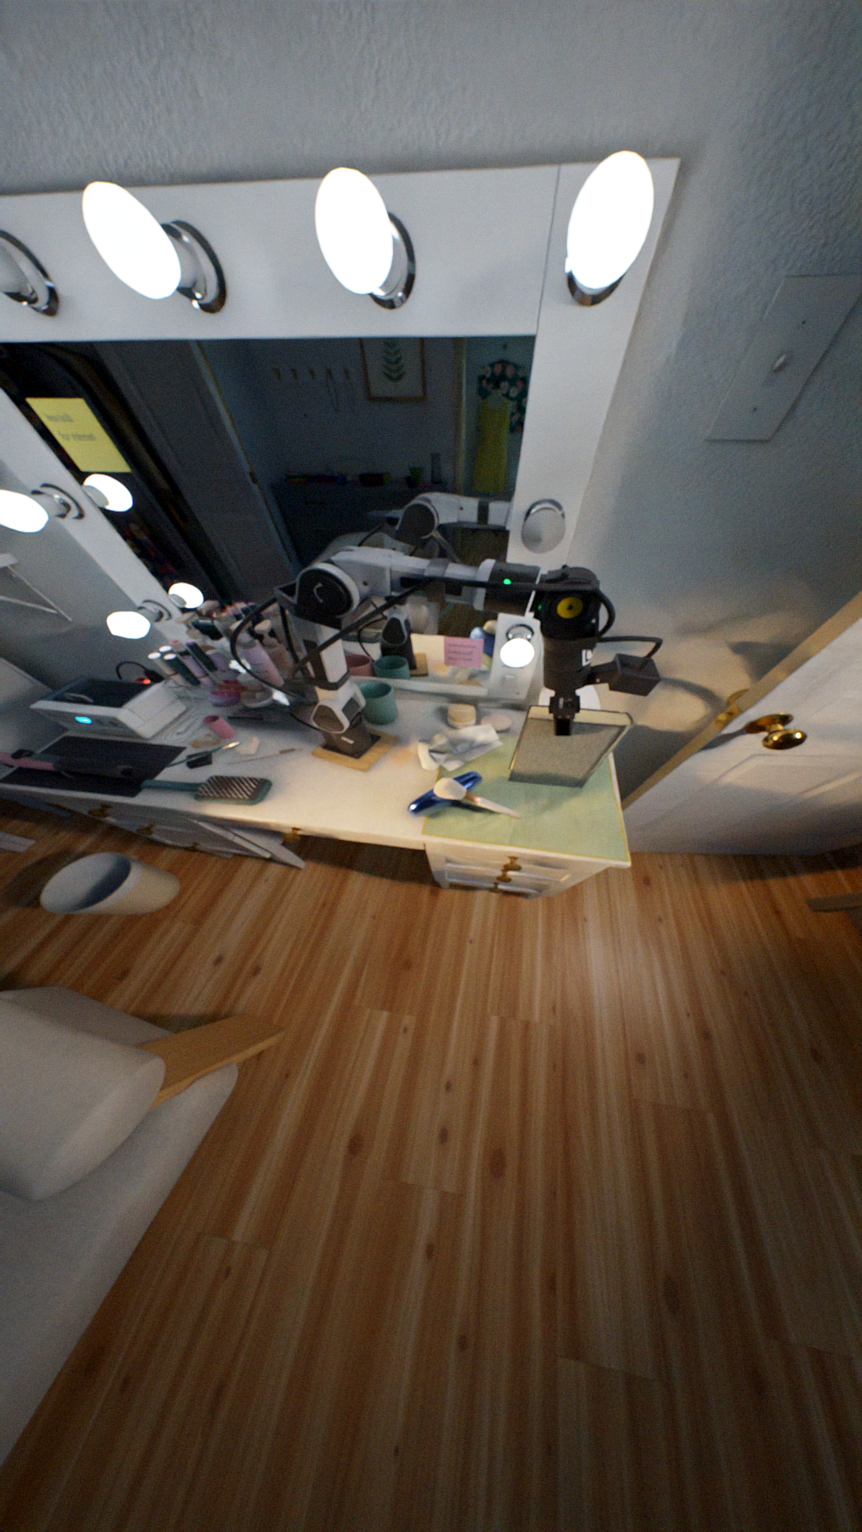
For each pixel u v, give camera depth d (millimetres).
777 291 294
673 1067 886
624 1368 608
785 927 1128
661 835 1114
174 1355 614
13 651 909
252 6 230
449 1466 551
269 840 989
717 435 374
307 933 1107
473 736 741
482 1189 746
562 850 560
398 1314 643
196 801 627
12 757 630
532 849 561
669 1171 765
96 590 689
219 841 921
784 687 490
